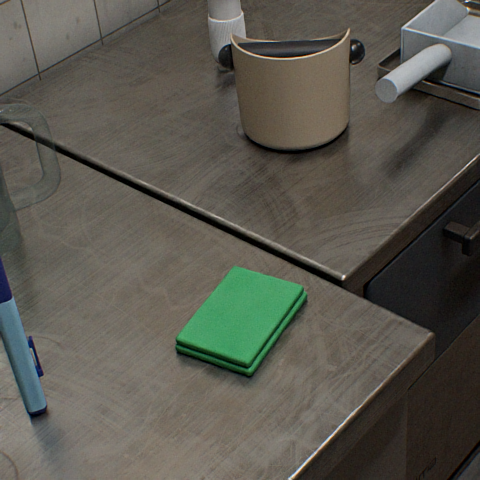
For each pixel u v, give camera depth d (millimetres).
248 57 943
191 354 788
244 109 996
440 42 1039
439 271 1002
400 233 897
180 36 1214
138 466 712
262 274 837
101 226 933
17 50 1135
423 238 944
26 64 1152
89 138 1053
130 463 715
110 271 882
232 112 1069
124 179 998
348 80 986
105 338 817
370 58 1133
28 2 1122
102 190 978
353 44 969
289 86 944
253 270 867
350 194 939
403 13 1211
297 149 993
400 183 946
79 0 1177
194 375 776
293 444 716
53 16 1156
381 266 893
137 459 717
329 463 726
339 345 788
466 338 1138
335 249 879
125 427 741
